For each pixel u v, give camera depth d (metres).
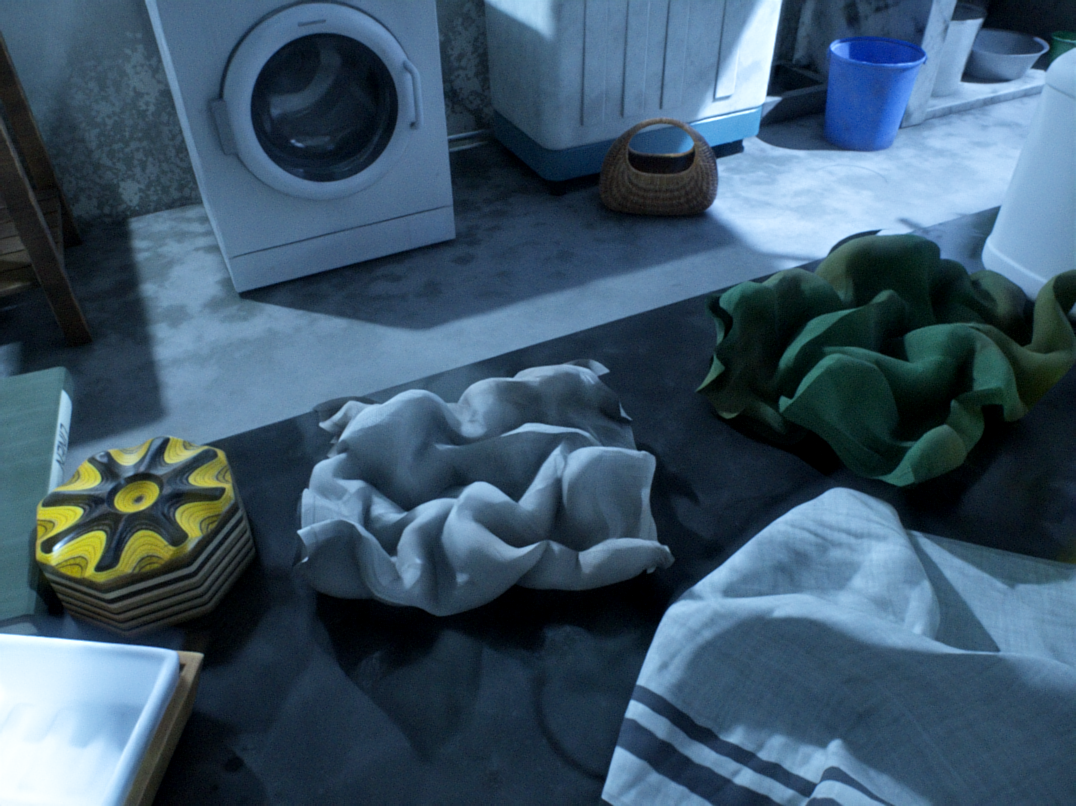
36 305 2.131
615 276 2.151
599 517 0.490
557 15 2.141
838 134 2.713
